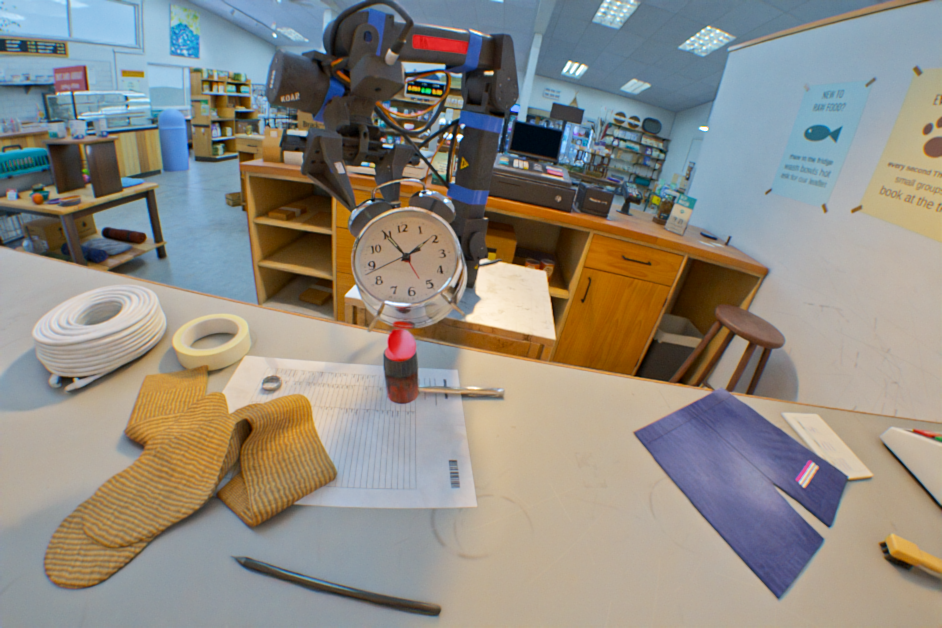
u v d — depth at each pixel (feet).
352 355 1.579
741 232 5.997
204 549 0.737
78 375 1.017
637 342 6.033
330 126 1.176
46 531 0.603
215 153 19.412
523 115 23.998
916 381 2.576
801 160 4.562
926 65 2.458
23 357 1.030
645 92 29.294
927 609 0.735
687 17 15.082
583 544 0.981
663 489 1.202
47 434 0.821
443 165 5.068
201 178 15.502
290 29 26.583
